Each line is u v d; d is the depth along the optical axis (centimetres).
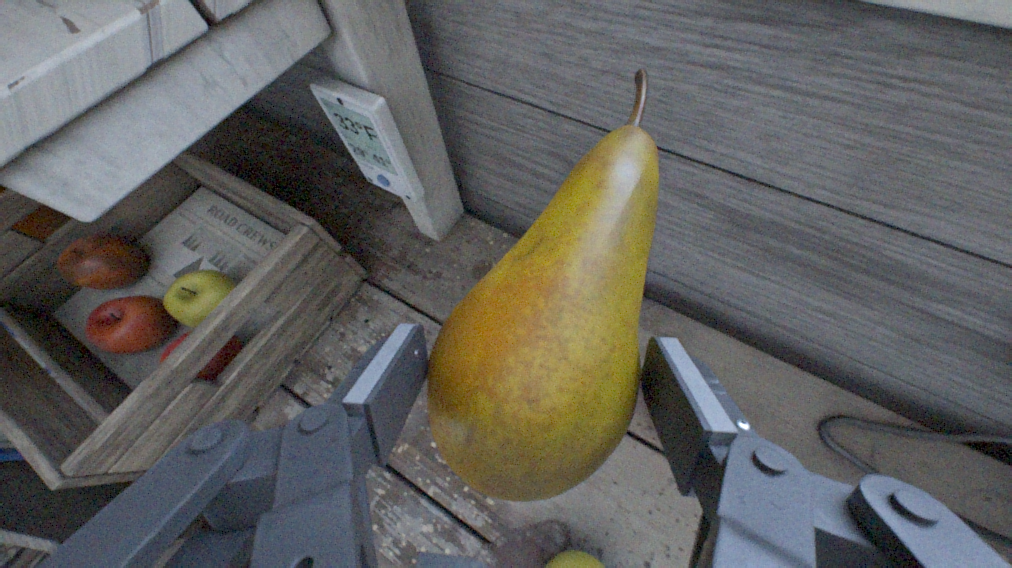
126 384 41.4
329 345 41.9
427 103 32.4
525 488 9.0
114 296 45.8
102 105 15.3
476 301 10.4
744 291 36.5
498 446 8.5
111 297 45.8
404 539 32.8
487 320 9.5
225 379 33.4
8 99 12.6
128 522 5.1
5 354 33.2
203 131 18.9
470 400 8.8
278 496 5.5
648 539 31.7
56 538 75.8
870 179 21.7
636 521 32.3
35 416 28.4
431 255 46.7
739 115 22.6
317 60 42.9
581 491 33.6
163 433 29.8
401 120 30.4
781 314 36.4
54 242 42.7
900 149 19.6
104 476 27.1
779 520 5.1
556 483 9.0
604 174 10.3
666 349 9.3
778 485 5.6
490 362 8.8
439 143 36.8
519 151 37.0
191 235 49.6
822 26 17.2
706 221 31.4
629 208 10.1
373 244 48.1
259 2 18.5
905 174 20.5
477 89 32.9
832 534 5.4
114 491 95.6
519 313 9.2
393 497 34.4
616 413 9.1
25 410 28.4
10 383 30.2
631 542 31.6
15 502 77.7
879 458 33.3
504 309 9.4
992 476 32.1
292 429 6.7
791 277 31.6
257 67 19.8
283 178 54.8
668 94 23.9
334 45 24.1
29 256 41.5
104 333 36.5
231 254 47.7
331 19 22.1
